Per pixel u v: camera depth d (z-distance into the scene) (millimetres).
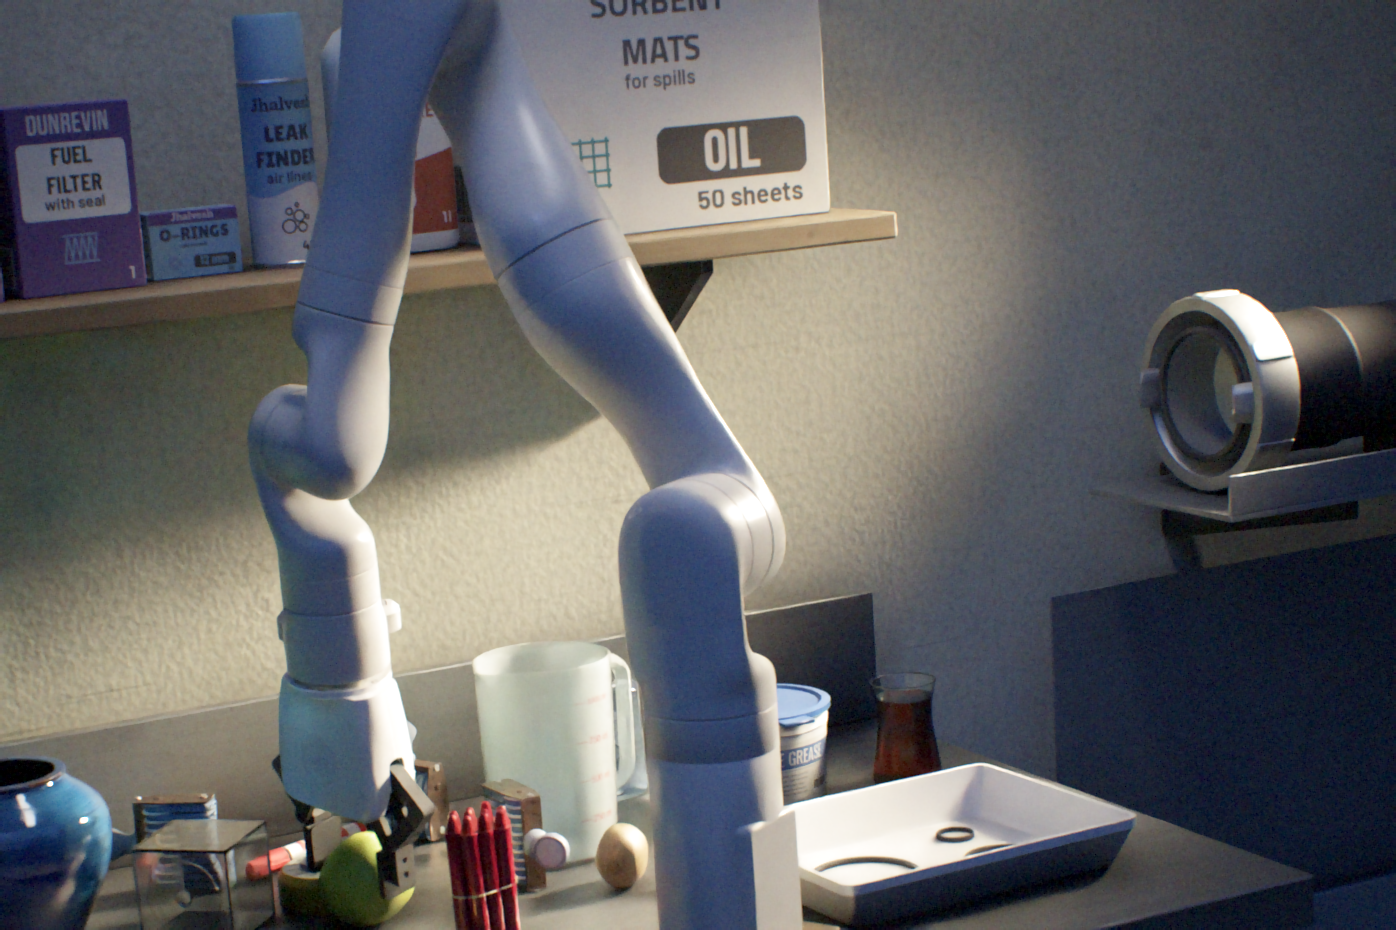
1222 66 2734
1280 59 2763
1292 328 2538
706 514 1865
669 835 1929
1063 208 2677
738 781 1908
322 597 1987
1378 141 2832
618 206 2271
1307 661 2797
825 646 2572
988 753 2737
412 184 1932
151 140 2277
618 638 2476
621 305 1900
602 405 1945
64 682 2315
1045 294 2684
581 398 2484
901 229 2602
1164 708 2727
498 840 2028
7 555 2278
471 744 2428
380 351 1954
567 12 2225
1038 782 2219
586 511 2503
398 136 1908
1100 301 2713
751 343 2551
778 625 2546
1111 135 2689
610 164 2262
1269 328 2489
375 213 1923
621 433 1959
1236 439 2509
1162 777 2739
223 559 2360
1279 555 2761
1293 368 2481
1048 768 2771
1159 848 2162
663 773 1922
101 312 2036
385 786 2031
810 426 2591
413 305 2400
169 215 2153
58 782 2045
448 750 2419
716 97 2295
